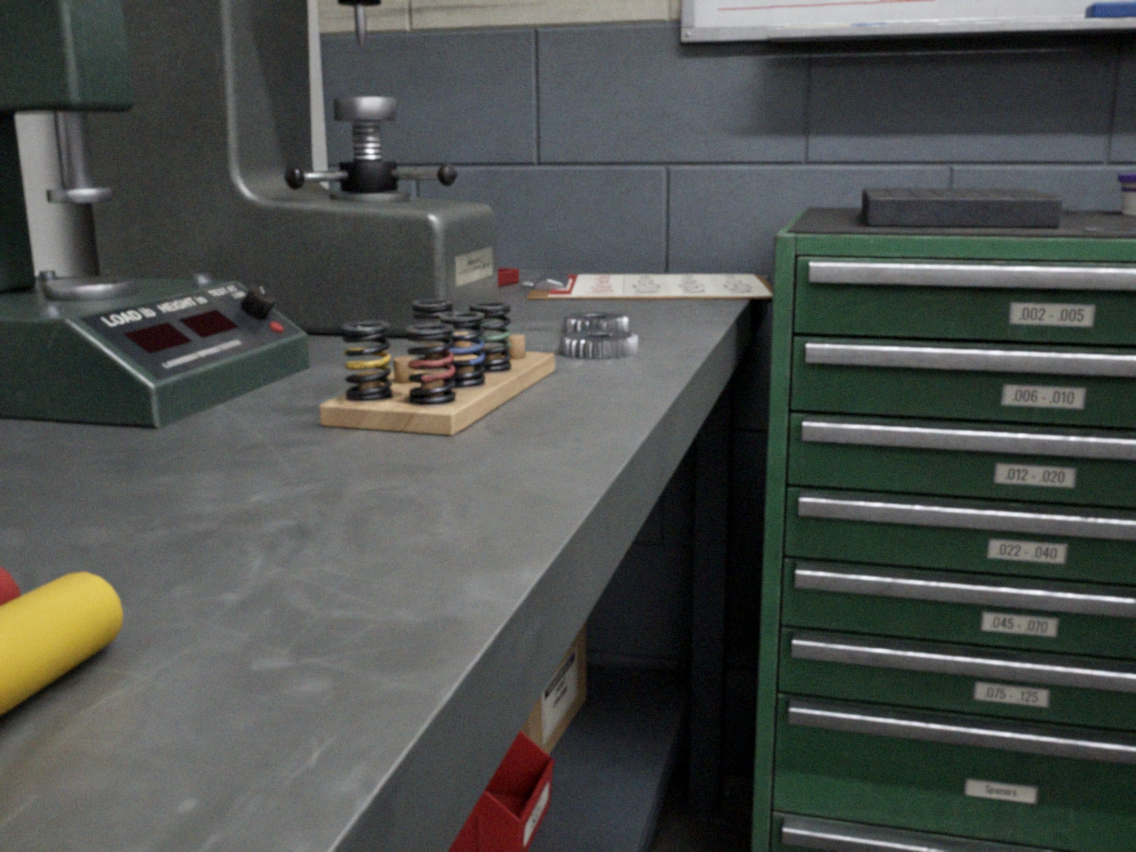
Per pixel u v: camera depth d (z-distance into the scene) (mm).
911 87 1506
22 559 505
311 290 1086
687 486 1737
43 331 743
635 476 686
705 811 1729
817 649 1212
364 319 1079
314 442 703
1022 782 1216
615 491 630
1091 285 1046
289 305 1097
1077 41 1439
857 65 1517
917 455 1155
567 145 1650
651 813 1396
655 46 1581
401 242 1049
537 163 1669
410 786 349
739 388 1675
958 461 1146
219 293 897
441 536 531
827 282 1110
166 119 1081
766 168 1584
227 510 572
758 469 1700
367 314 1077
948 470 1151
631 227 1656
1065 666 1151
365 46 1693
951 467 1149
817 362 1132
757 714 1279
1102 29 1360
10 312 766
